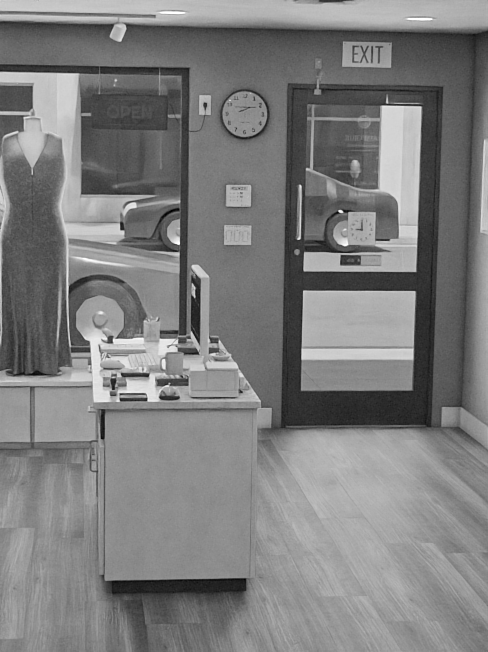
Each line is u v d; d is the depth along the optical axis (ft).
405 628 17.568
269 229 28.893
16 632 17.203
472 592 19.003
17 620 17.625
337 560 20.336
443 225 29.278
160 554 18.638
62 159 27.049
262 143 28.639
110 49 28.058
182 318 29.244
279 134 28.652
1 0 23.168
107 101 28.344
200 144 28.506
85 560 20.139
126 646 16.795
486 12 23.903
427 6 22.986
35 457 26.442
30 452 26.847
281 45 28.414
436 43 28.749
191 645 16.863
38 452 26.858
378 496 23.992
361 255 29.199
